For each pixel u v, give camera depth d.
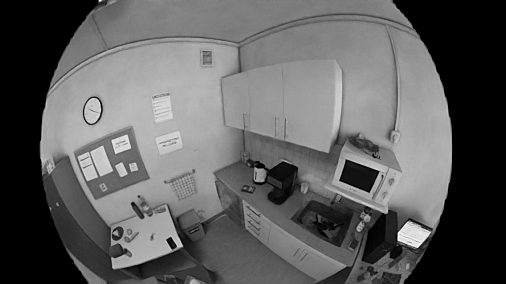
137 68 0.775
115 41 0.394
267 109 1.062
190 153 1.465
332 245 0.640
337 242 0.646
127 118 0.870
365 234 0.684
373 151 0.555
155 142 1.146
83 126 0.483
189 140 1.416
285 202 1.175
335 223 0.961
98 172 0.687
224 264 1.225
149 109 1.013
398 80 0.324
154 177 1.210
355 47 0.510
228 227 1.832
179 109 1.236
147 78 0.892
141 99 0.923
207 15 0.648
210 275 1.047
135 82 0.818
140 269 0.798
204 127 1.502
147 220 1.065
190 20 0.662
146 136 1.062
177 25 0.676
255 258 1.308
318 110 0.726
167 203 1.379
